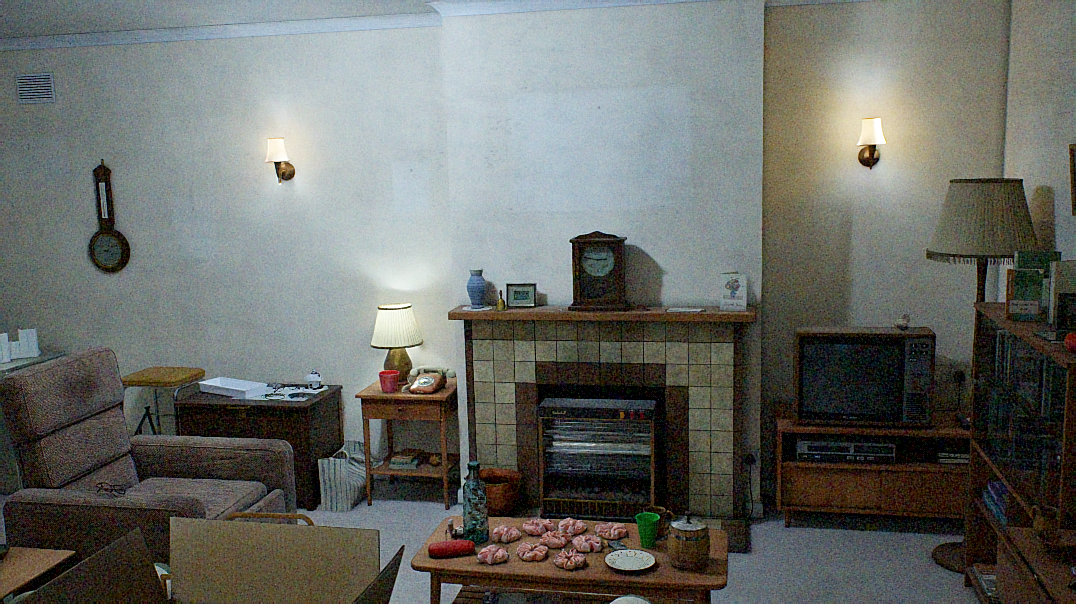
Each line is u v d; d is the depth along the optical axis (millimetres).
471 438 4784
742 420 4627
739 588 3936
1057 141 3739
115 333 5602
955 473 4324
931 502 4365
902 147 4570
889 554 4222
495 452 4770
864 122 4470
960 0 4421
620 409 4429
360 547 1610
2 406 3595
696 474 4578
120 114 5378
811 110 4628
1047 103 3861
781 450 4456
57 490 3552
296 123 5173
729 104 4413
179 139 5328
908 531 4467
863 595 3845
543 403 4556
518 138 4637
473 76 4635
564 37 4518
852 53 4551
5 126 5538
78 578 1519
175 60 5260
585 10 4479
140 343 5578
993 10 4400
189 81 5262
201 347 5501
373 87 5055
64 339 5679
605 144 4556
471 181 4717
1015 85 4305
